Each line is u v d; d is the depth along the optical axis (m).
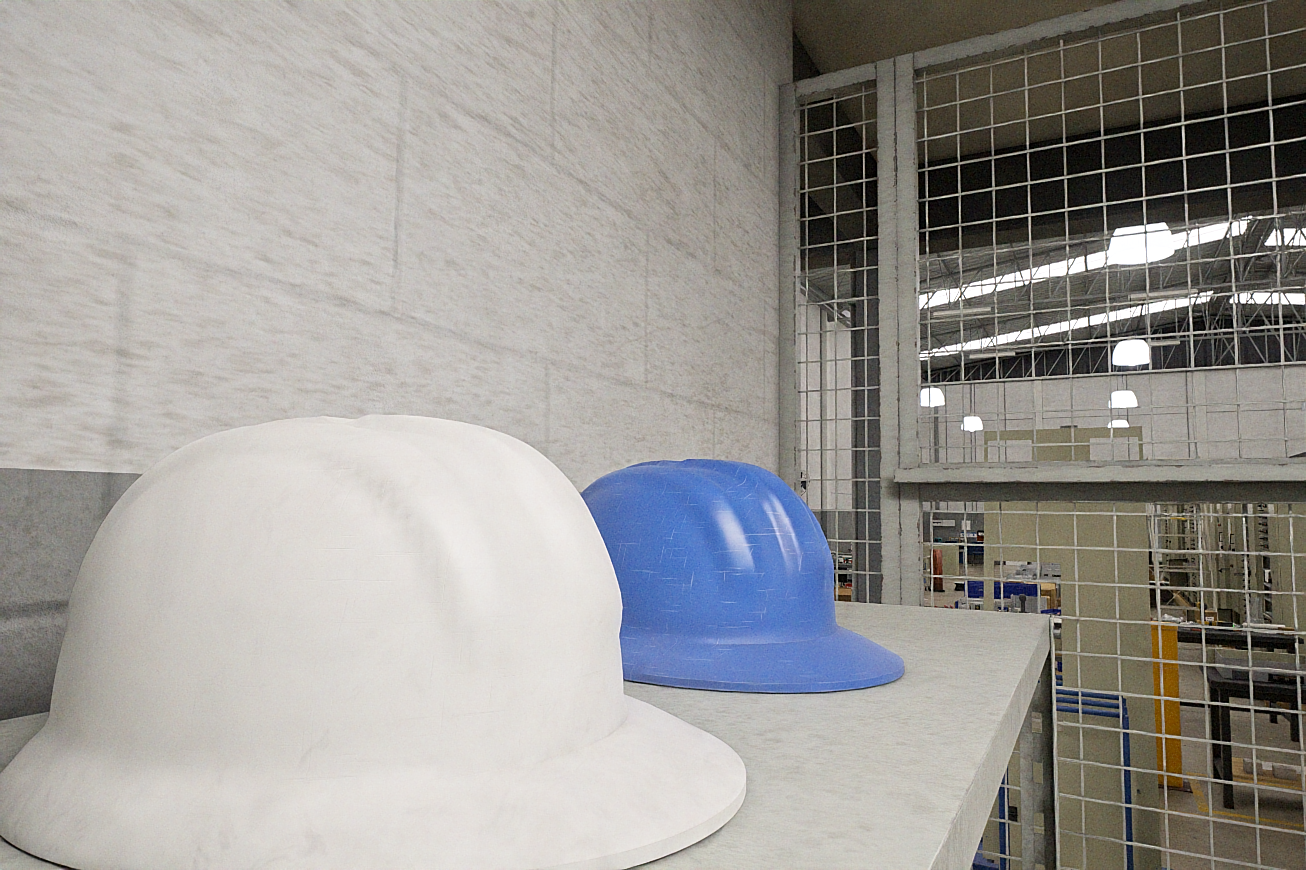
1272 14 1.634
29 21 0.421
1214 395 26.528
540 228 0.807
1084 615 4.130
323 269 0.578
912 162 1.322
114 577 0.271
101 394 0.446
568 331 0.845
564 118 0.849
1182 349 27.155
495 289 0.744
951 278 19.938
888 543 1.295
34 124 0.421
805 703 0.443
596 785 0.259
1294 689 5.056
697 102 1.141
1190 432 26.763
